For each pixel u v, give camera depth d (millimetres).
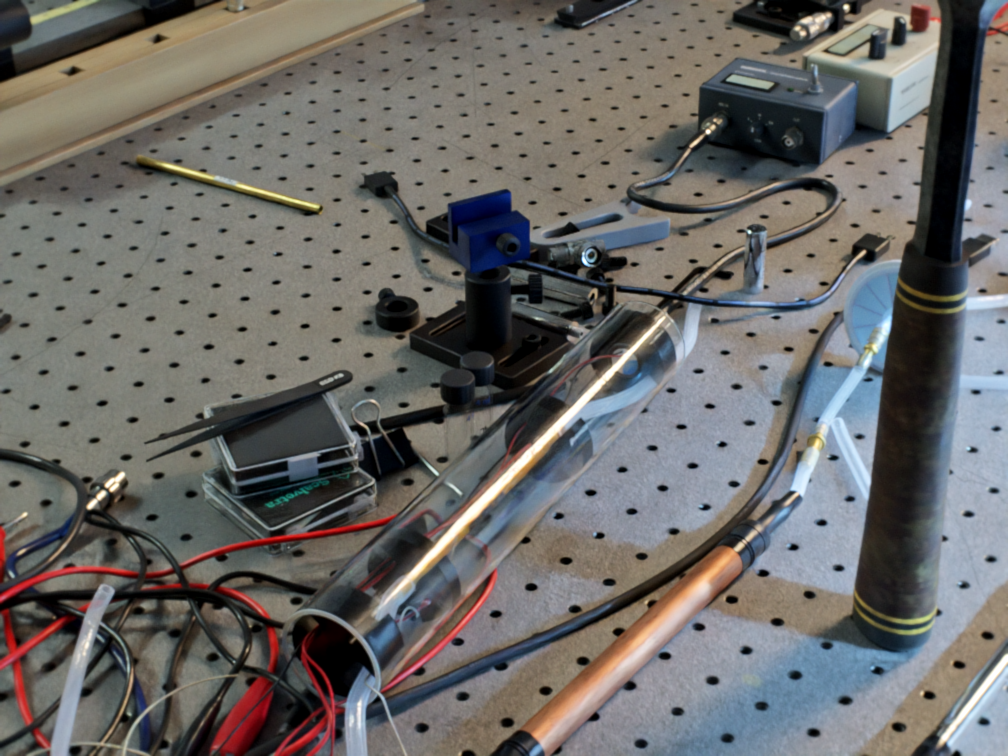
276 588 840
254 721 753
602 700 759
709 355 1008
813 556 854
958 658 791
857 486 900
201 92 1316
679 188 1184
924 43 1271
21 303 1071
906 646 790
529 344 993
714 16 1443
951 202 690
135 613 832
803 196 1171
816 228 1134
